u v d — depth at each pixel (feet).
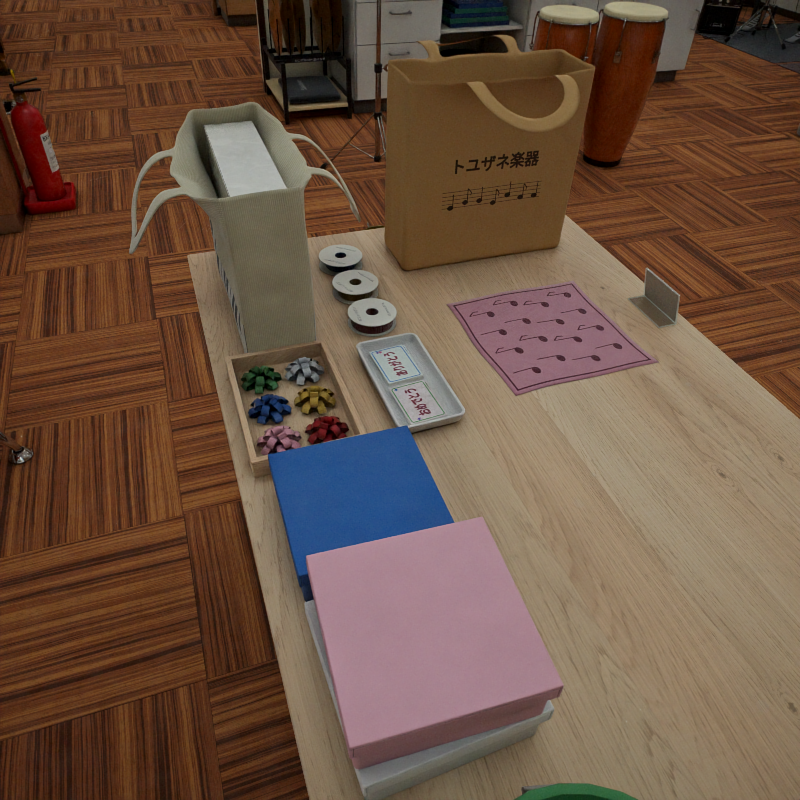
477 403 3.128
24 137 8.849
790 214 10.117
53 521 5.431
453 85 3.339
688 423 3.067
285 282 3.022
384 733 1.620
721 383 3.293
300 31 11.851
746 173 11.250
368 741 1.605
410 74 3.622
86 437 6.155
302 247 2.941
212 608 4.890
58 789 3.961
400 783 1.831
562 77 3.363
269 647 4.677
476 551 2.028
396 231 3.972
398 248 4.003
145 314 7.649
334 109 13.000
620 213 9.957
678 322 3.681
